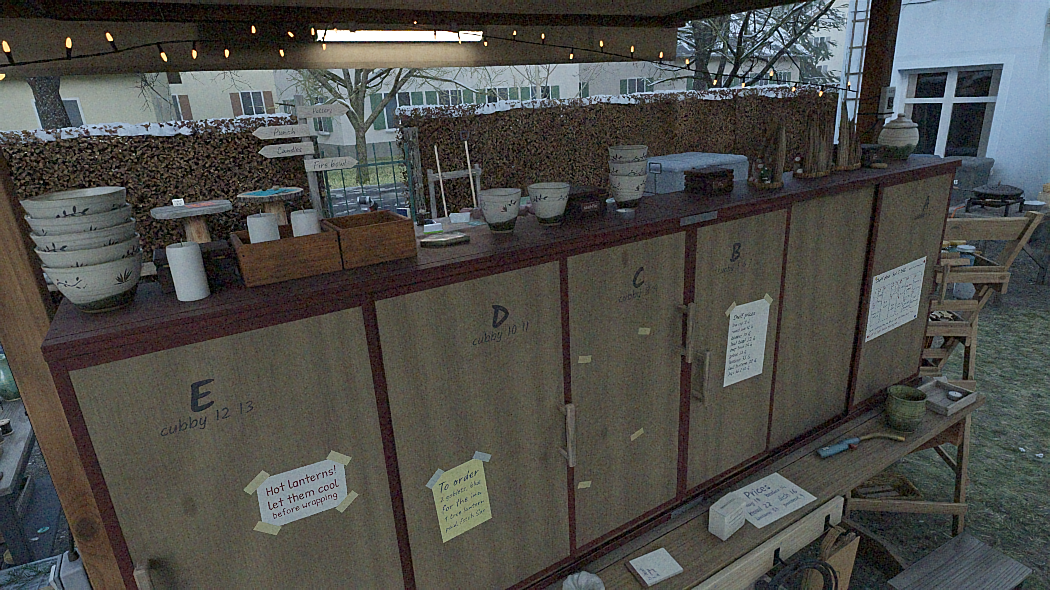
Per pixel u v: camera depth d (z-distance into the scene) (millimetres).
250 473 875
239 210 6222
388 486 1008
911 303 1885
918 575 1797
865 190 1608
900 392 1800
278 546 928
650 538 1401
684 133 9531
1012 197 4677
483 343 1047
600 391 1245
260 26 1870
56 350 707
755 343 1498
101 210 770
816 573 1457
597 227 1158
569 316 1148
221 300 834
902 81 7626
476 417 1080
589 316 1175
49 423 954
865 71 1982
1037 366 3816
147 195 5823
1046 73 6288
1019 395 3479
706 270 1329
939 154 7444
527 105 7727
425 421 1023
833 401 1805
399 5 1946
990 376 3723
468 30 2156
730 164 8186
